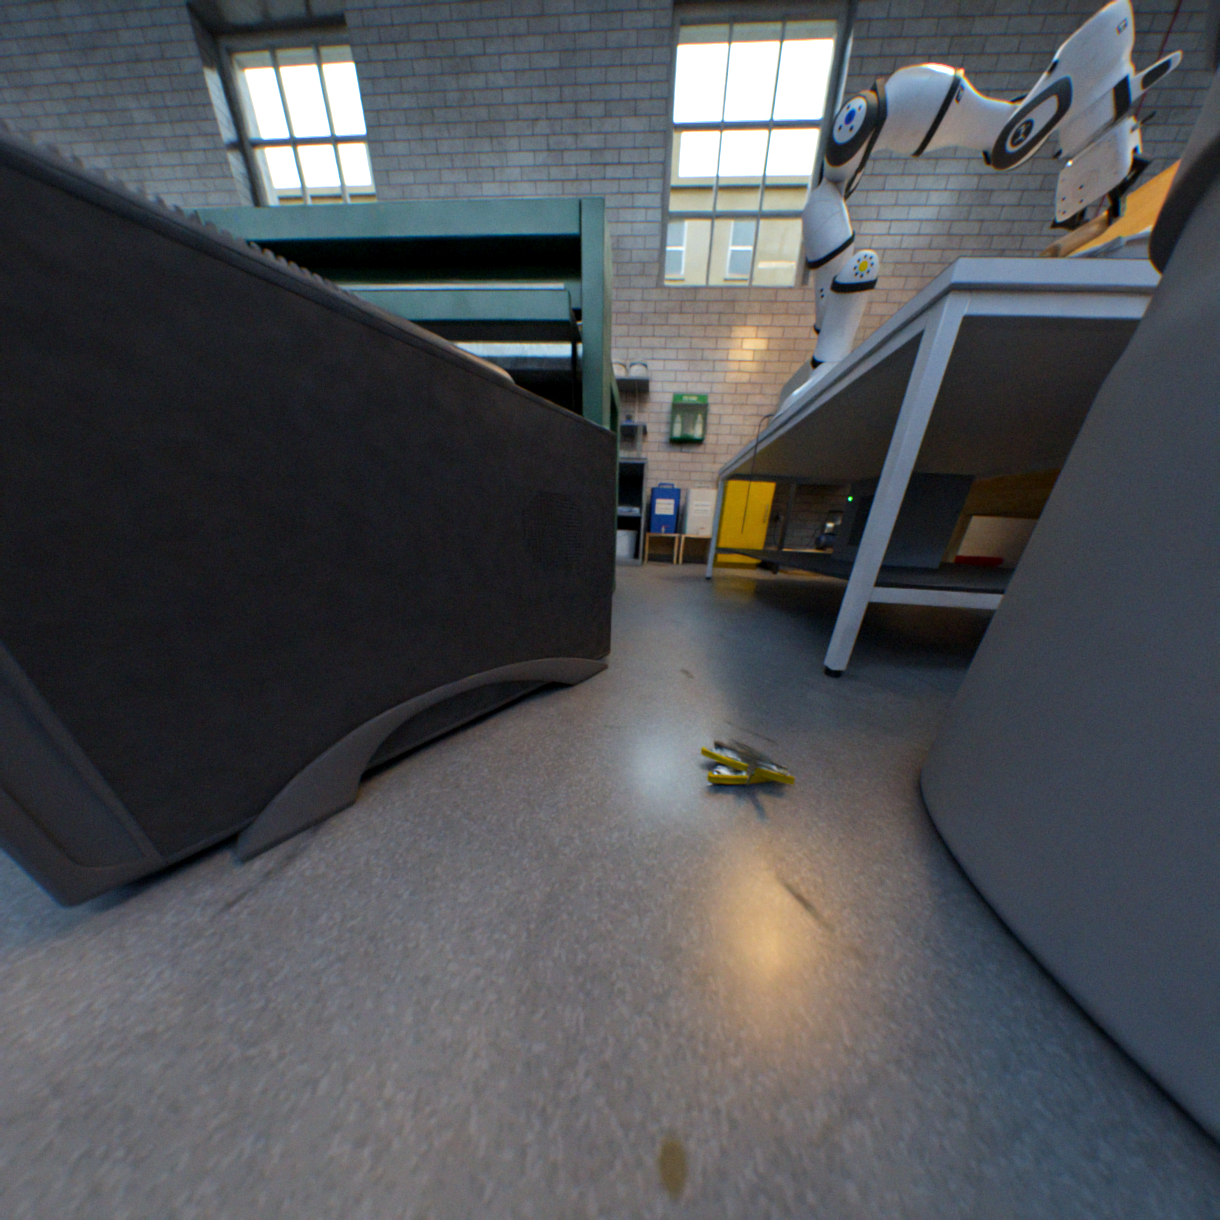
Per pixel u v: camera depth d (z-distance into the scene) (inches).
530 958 7.92
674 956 8.08
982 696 10.60
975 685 11.20
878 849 11.13
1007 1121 5.89
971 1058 6.62
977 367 23.39
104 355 6.57
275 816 10.30
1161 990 6.08
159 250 6.77
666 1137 5.63
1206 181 7.20
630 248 92.93
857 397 29.42
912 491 37.01
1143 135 76.34
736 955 8.14
